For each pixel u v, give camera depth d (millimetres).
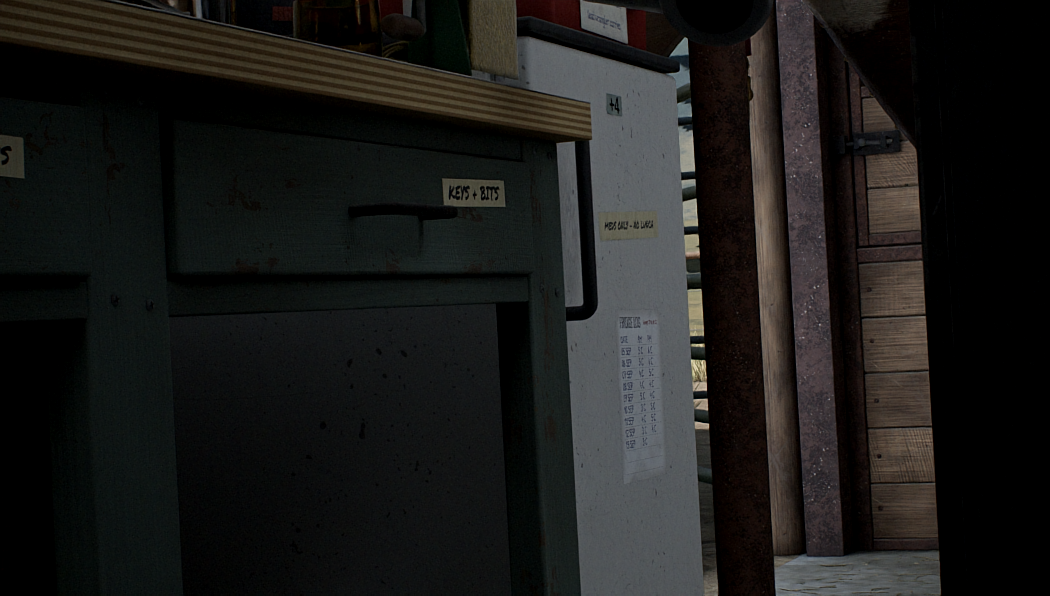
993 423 1113
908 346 5277
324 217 1484
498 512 2085
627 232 2308
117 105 1257
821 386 5240
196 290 1334
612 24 2379
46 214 1170
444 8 1815
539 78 2085
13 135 1145
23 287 1162
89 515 1219
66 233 1187
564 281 2119
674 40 3148
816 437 5246
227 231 1356
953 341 1121
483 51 1886
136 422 1257
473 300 1749
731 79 2591
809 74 5246
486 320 2089
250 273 1382
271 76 1381
